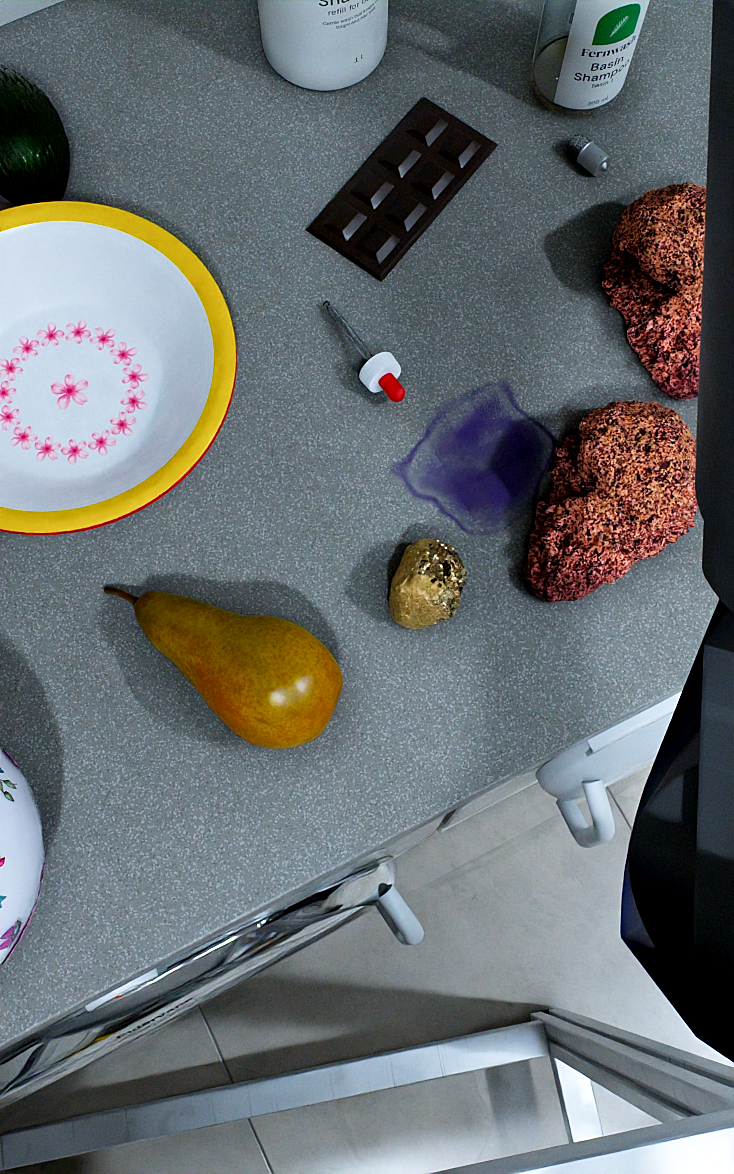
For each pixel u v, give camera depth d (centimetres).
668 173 80.0
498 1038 135.3
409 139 80.3
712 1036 13.7
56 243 74.3
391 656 70.3
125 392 74.6
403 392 73.2
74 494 70.2
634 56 82.8
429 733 68.9
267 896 66.2
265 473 73.7
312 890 94.1
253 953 90.2
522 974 150.5
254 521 72.8
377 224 78.3
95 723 69.1
